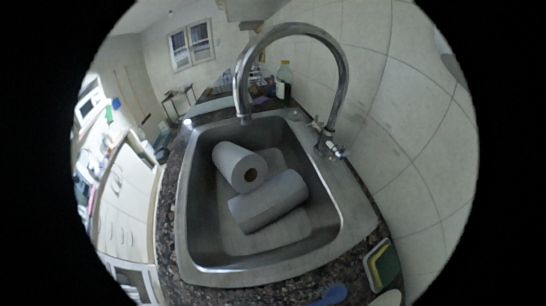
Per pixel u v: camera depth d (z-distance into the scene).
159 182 1.141
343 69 0.152
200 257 0.164
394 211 0.153
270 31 0.092
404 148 0.133
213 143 0.467
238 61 0.116
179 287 0.070
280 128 0.498
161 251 0.120
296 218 0.368
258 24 0.579
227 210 0.383
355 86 0.218
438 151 0.055
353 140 0.279
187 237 0.169
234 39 1.453
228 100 0.571
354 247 0.155
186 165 0.296
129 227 0.333
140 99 1.056
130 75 0.603
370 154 0.228
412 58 0.051
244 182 0.316
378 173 0.208
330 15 0.152
